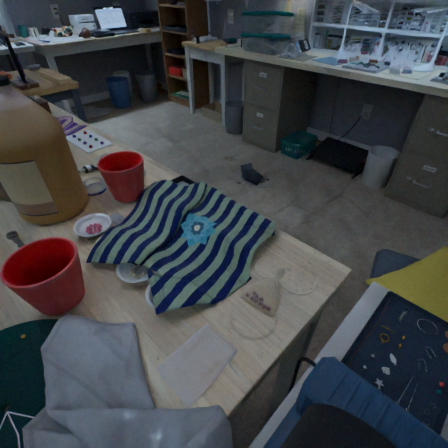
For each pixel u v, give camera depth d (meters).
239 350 0.446
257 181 2.205
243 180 2.271
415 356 0.436
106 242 0.586
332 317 1.356
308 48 2.321
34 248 0.490
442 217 1.924
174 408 0.385
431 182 1.849
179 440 0.351
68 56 3.288
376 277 0.958
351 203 2.042
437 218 1.916
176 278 0.517
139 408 0.375
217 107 3.385
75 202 0.678
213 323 0.480
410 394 0.396
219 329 0.472
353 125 2.460
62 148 0.614
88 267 0.572
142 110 3.460
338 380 0.310
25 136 0.548
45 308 0.465
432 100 1.654
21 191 0.603
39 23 2.980
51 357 0.393
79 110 1.659
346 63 1.999
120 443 0.334
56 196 0.635
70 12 3.121
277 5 2.525
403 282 0.855
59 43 2.644
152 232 0.632
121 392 0.378
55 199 0.637
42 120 0.572
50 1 2.964
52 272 0.525
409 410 0.381
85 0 3.167
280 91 2.280
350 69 1.895
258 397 1.097
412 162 1.870
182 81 3.704
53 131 0.587
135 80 3.964
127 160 0.752
